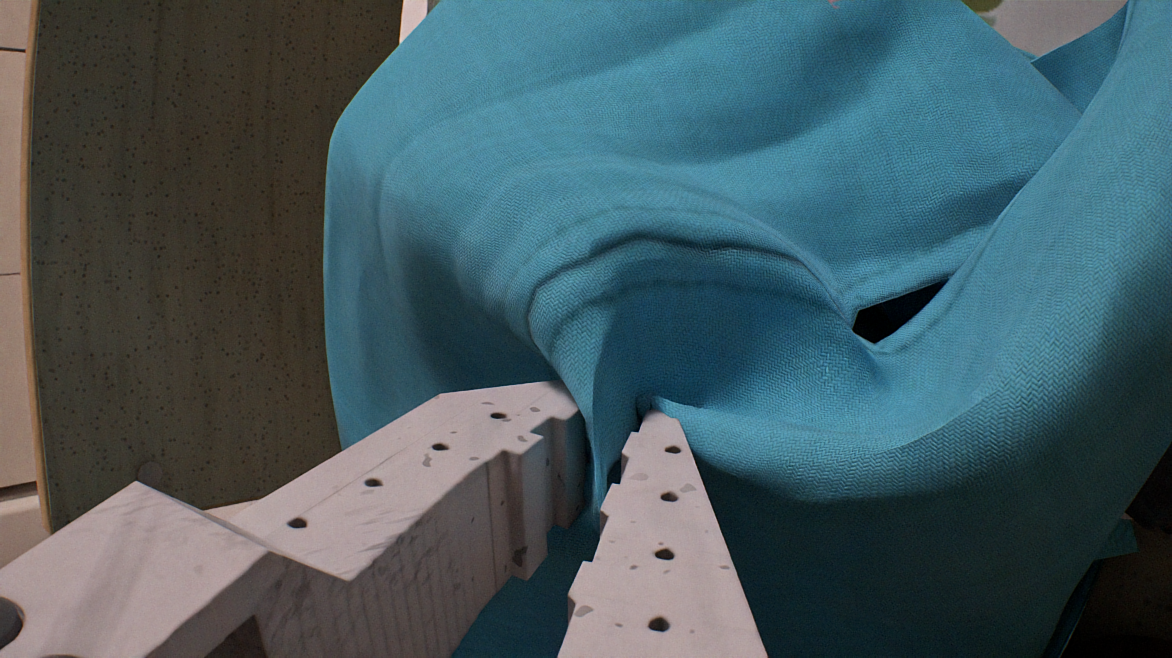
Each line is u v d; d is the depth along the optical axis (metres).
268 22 0.324
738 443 0.102
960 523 0.090
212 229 0.317
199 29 0.303
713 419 0.105
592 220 0.106
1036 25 0.149
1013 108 0.127
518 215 0.112
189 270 0.310
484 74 0.145
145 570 0.060
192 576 0.060
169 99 0.299
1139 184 0.083
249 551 0.063
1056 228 0.090
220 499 0.319
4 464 1.439
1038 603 0.107
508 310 0.112
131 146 0.290
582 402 0.102
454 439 0.099
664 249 0.106
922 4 0.131
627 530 0.085
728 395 0.113
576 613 0.073
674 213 0.108
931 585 0.103
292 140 0.340
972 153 0.126
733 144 0.133
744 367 0.113
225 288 0.321
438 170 0.129
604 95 0.135
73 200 0.276
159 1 0.289
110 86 0.281
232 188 0.322
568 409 0.108
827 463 0.093
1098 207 0.085
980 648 0.117
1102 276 0.081
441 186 0.126
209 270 0.316
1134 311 0.080
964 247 0.125
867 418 0.107
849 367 0.109
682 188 0.113
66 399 0.274
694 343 0.113
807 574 0.118
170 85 0.298
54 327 0.272
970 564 0.097
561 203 0.109
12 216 1.390
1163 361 0.082
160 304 0.302
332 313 0.196
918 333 0.115
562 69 0.139
